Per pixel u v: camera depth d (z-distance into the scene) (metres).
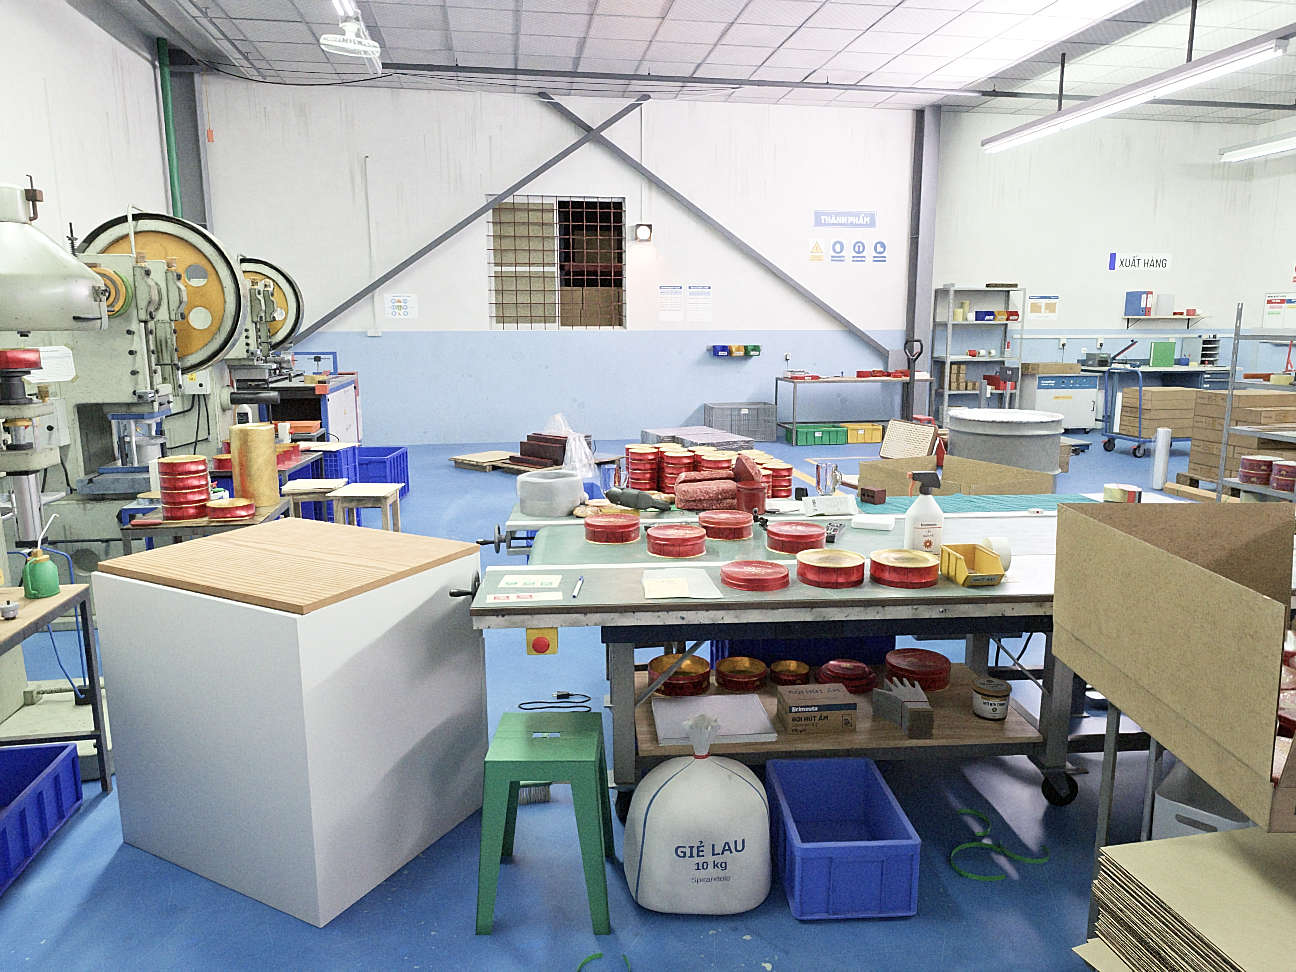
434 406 10.210
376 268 9.844
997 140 9.383
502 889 2.203
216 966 1.941
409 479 7.966
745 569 2.207
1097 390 10.962
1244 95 9.953
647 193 10.216
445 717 2.397
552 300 10.339
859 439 10.272
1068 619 1.916
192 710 2.160
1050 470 4.936
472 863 2.309
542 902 2.154
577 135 9.973
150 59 8.630
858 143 10.543
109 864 2.308
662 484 5.168
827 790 2.455
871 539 2.656
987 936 2.032
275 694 2.001
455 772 2.454
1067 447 8.226
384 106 9.576
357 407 8.303
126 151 7.993
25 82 6.293
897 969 1.929
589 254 11.341
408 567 2.236
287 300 6.106
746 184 10.396
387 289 9.902
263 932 2.049
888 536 2.693
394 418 10.155
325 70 8.891
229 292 4.562
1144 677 1.618
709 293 10.537
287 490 4.623
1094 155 11.088
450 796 2.443
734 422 10.868
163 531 3.283
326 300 9.810
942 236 10.923
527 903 2.150
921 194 10.528
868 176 10.633
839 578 2.145
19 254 2.595
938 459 8.516
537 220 10.156
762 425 10.937
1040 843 2.394
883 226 10.771
